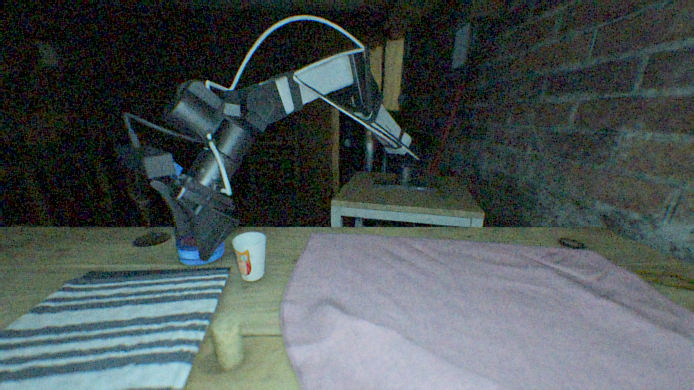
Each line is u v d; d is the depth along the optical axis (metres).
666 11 0.490
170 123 0.366
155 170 0.311
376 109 0.615
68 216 2.377
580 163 0.664
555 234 0.543
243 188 3.971
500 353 0.267
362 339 0.261
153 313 0.297
